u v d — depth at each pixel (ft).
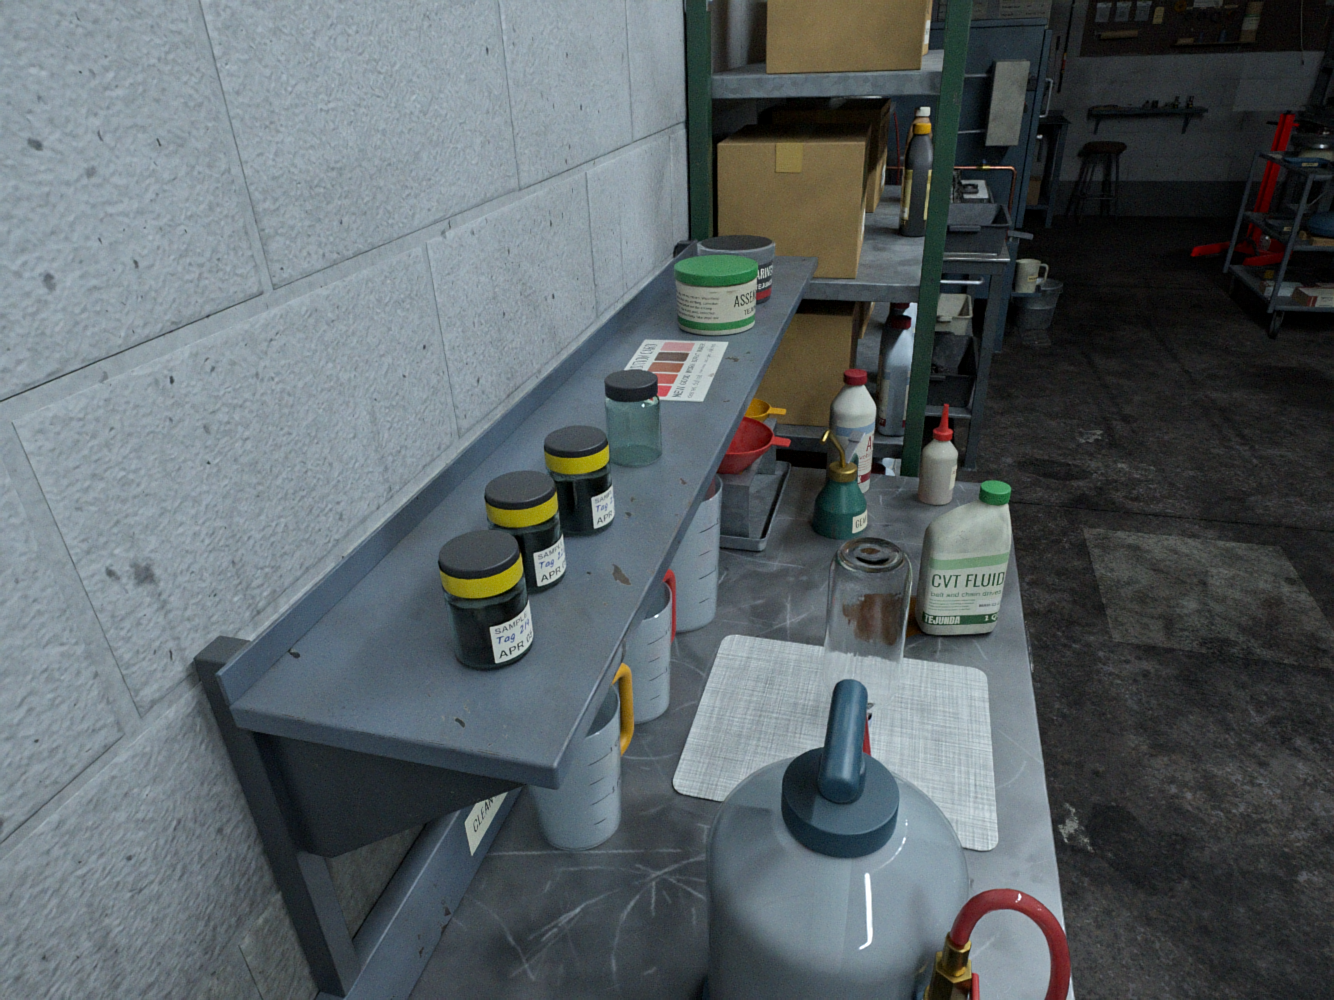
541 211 3.229
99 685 1.585
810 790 2.031
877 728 3.542
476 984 2.657
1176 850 6.444
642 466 2.653
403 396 2.463
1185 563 9.757
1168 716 7.665
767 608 4.312
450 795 1.817
